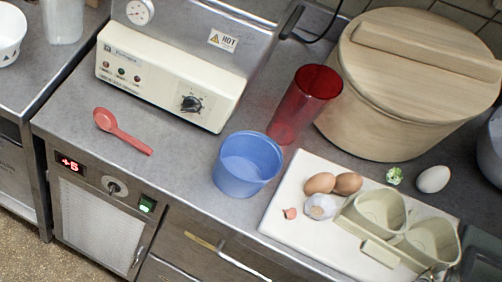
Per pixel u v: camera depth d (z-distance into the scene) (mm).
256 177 816
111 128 860
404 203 731
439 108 714
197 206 795
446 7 816
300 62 938
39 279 1573
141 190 847
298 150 828
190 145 849
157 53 787
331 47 956
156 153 841
